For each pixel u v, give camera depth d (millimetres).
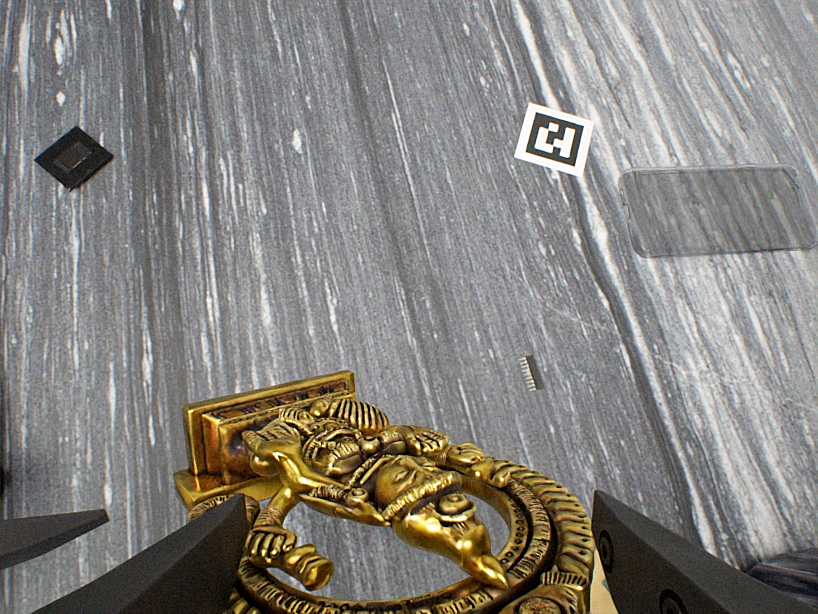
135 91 388
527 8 435
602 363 344
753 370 349
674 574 85
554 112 403
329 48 410
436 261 360
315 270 352
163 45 402
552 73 415
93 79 389
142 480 306
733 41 438
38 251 345
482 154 388
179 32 407
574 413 333
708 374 346
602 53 425
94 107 382
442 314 348
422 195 375
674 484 323
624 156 395
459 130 393
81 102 382
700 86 420
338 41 413
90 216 355
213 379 326
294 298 346
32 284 338
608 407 335
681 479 324
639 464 326
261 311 342
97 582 82
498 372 338
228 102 389
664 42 432
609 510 108
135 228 354
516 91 408
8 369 321
